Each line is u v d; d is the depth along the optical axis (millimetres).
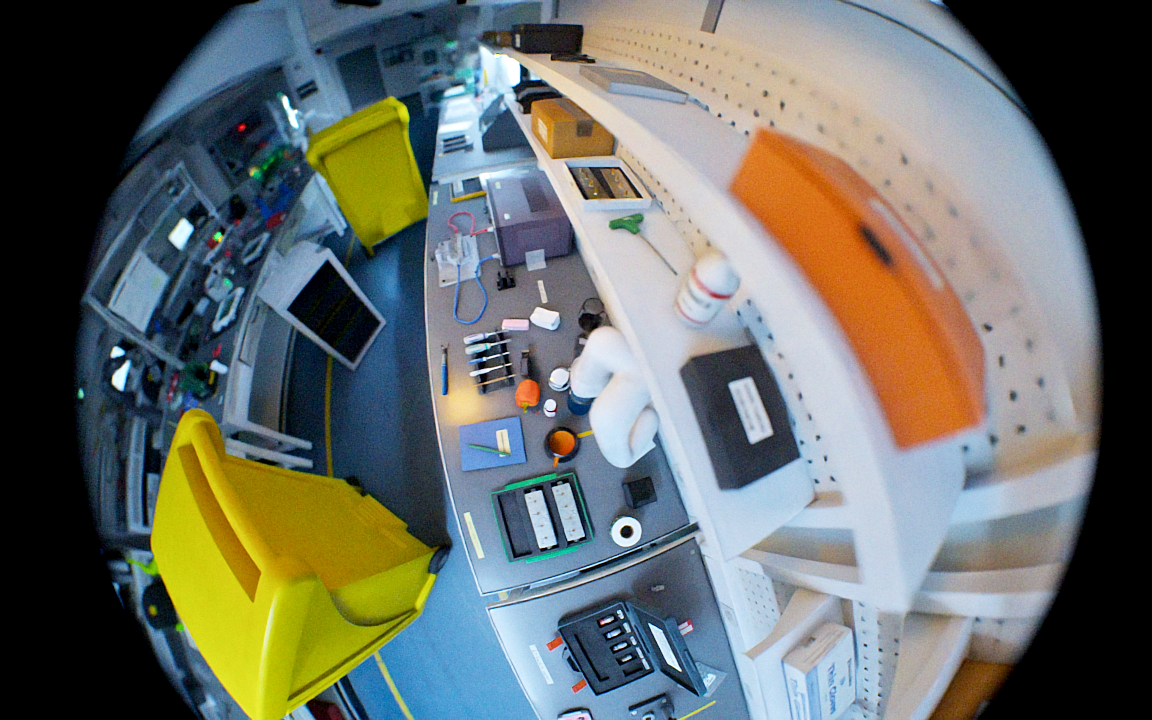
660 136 239
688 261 534
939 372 84
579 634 643
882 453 120
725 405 363
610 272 496
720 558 330
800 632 274
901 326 104
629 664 598
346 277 1352
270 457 1013
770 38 176
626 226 539
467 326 1019
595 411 479
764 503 362
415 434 1635
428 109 4103
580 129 590
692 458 381
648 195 576
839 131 173
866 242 105
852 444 133
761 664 254
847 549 334
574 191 579
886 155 137
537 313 1021
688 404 412
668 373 429
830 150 199
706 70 287
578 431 913
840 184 116
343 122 1108
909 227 141
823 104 168
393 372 1773
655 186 589
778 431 356
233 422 774
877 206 124
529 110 814
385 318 1931
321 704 523
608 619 656
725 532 343
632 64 432
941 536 96
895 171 137
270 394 1373
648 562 770
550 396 949
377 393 1700
